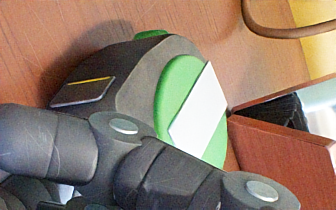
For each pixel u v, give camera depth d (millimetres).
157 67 236
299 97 361
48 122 142
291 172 333
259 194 135
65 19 250
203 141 253
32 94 233
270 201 134
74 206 159
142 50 234
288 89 356
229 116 364
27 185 157
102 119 149
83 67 241
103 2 271
